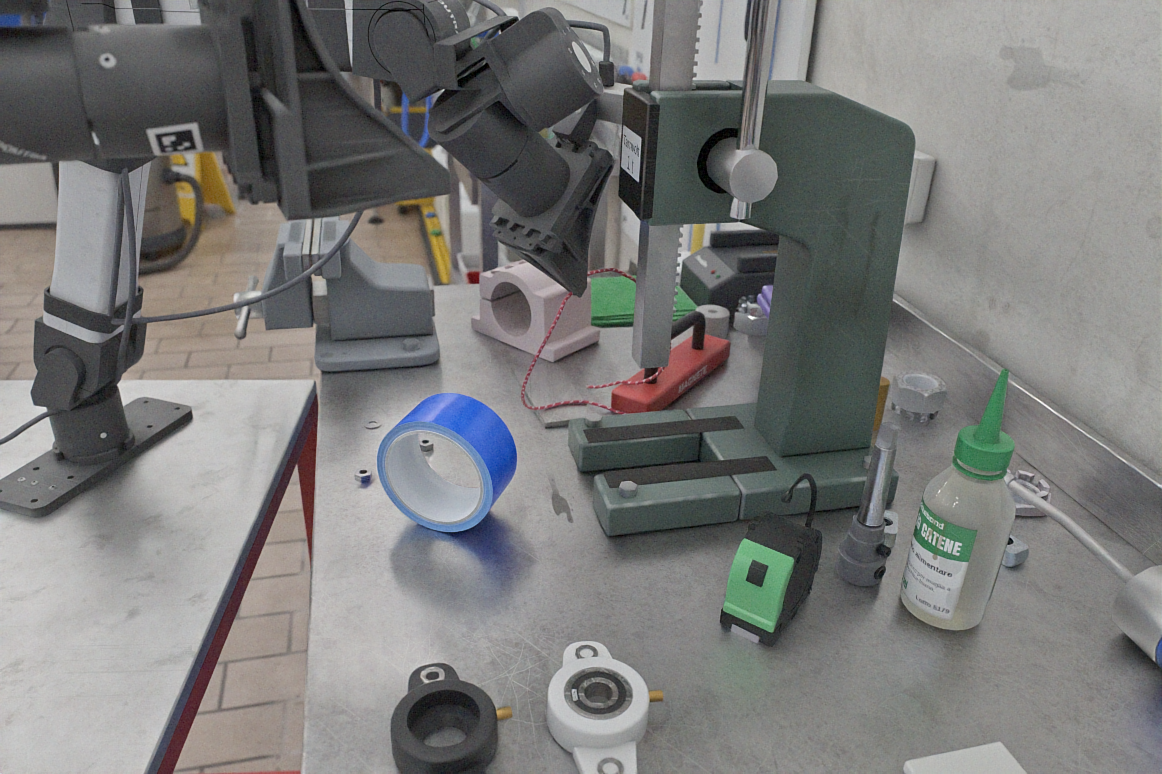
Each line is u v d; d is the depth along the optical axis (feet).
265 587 6.471
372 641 1.929
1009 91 2.745
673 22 1.926
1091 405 2.524
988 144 2.855
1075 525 2.214
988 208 2.878
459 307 3.596
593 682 1.752
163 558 2.429
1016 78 2.711
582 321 3.295
